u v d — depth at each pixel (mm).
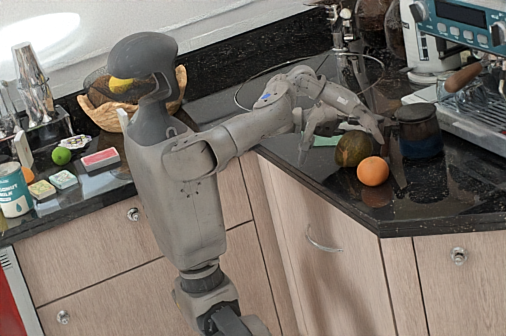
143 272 2376
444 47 2260
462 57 2285
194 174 1781
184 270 1955
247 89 2671
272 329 2567
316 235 2204
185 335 2473
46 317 2315
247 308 2518
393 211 1846
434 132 1989
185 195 1863
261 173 2415
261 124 1809
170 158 1801
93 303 2350
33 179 2442
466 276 1833
